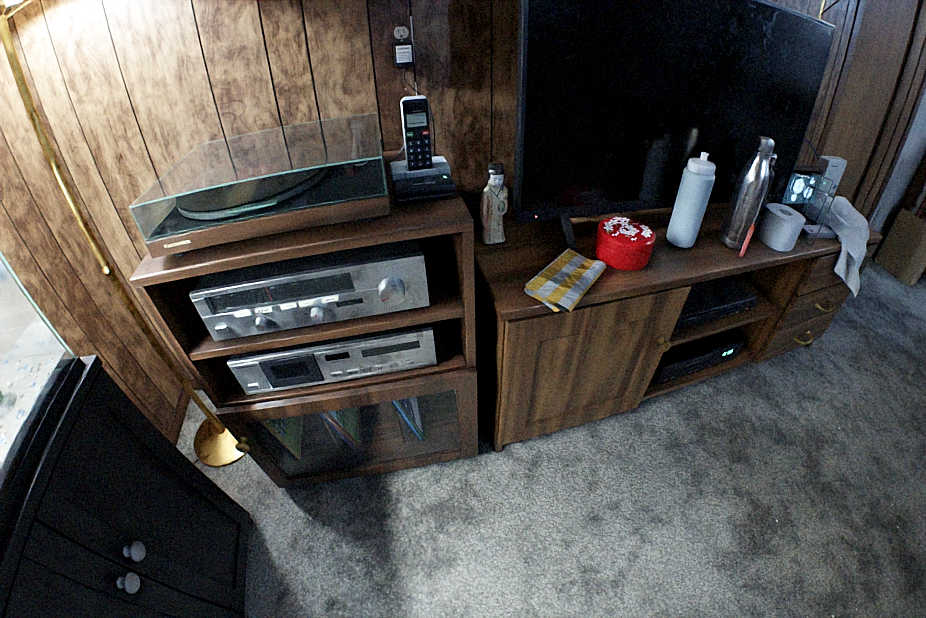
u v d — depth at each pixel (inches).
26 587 9.19
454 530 36.82
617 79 27.92
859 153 64.68
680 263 33.78
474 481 41.34
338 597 30.83
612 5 24.07
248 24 27.00
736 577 29.69
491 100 37.03
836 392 46.20
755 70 29.33
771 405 46.14
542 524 36.99
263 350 28.50
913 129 53.80
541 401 38.21
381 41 31.09
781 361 52.31
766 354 47.65
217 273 25.24
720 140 33.59
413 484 41.09
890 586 23.73
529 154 30.56
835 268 38.10
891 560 25.87
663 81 28.69
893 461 35.40
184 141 31.34
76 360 17.58
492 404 41.17
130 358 37.78
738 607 27.25
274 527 36.13
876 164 61.63
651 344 36.82
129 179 31.50
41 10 19.08
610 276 32.34
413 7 29.82
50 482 13.06
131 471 20.22
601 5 23.96
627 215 41.29
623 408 43.95
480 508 38.75
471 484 41.05
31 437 13.06
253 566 32.39
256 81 30.25
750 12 25.58
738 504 36.01
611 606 29.63
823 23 26.87
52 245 27.00
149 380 40.80
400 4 29.40
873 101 57.62
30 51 20.62
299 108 32.92
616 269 33.14
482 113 37.62
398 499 39.59
